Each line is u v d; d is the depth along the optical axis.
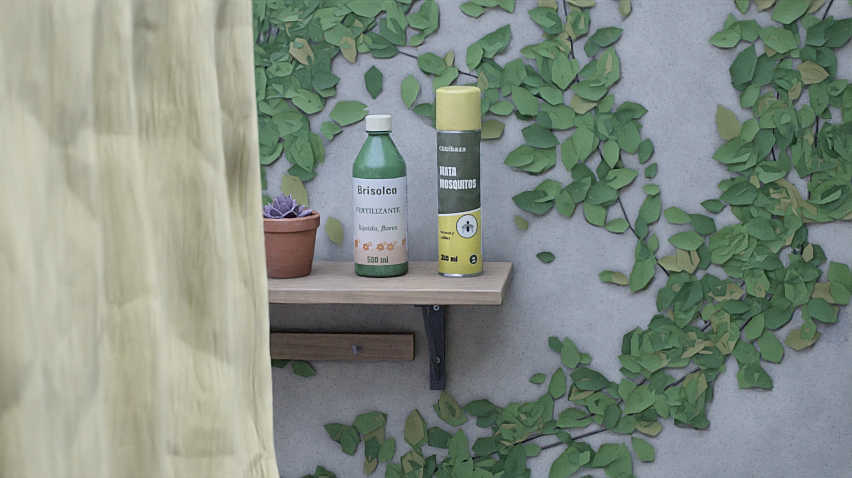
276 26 2.751
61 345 1.313
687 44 2.697
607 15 2.702
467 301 2.589
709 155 2.718
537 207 2.749
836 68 2.681
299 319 2.816
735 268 2.734
